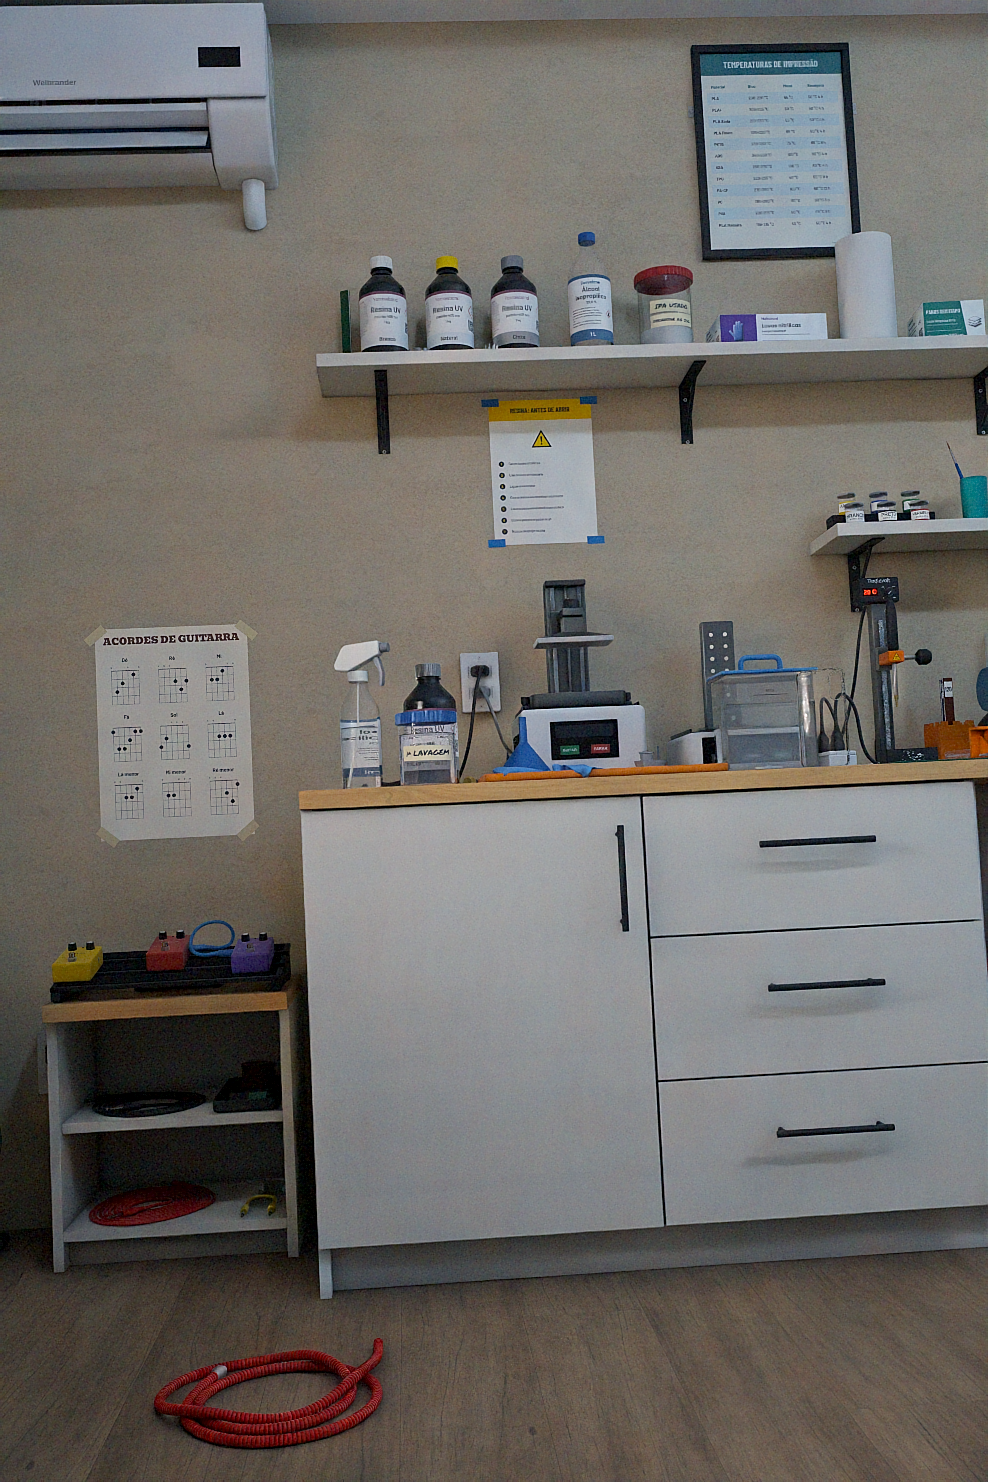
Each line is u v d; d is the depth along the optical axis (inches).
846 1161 93.35
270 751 116.03
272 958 105.47
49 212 117.78
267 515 117.22
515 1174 92.11
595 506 118.75
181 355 117.65
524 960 93.00
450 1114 92.11
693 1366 77.25
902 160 122.18
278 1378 78.44
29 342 117.01
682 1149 92.80
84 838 114.76
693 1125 92.94
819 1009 93.88
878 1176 93.41
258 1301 91.88
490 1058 92.48
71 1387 78.60
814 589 119.40
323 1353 78.87
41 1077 112.10
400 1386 76.44
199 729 115.76
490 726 117.16
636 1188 92.48
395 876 92.87
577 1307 87.73
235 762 115.75
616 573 118.54
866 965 94.23
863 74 122.47
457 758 100.43
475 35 120.75
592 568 118.46
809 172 121.30
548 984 92.99
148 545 116.52
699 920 93.80
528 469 118.63
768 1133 93.18
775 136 121.33
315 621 116.89
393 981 92.44
